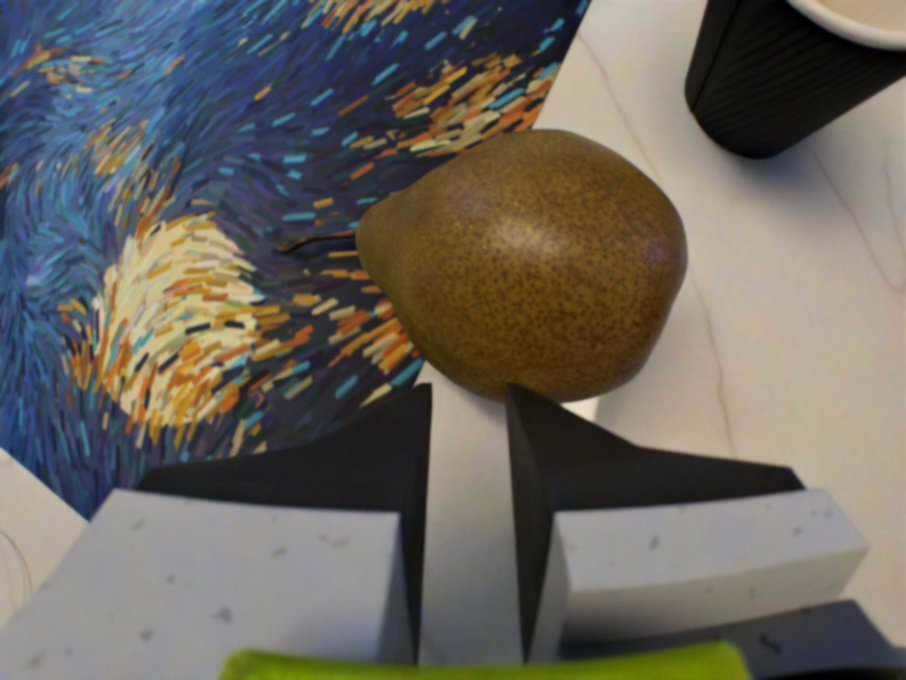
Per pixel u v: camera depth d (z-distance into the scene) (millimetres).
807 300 170
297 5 202
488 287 109
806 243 172
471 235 109
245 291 189
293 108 196
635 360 119
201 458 185
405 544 59
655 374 174
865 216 170
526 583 73
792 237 173
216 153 197
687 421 171
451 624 171
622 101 184
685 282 176
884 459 160
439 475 177
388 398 180
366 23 197
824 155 174
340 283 186
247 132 197
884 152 171
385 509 58
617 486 61
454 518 175
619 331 111
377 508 58
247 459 68
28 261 204
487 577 172
